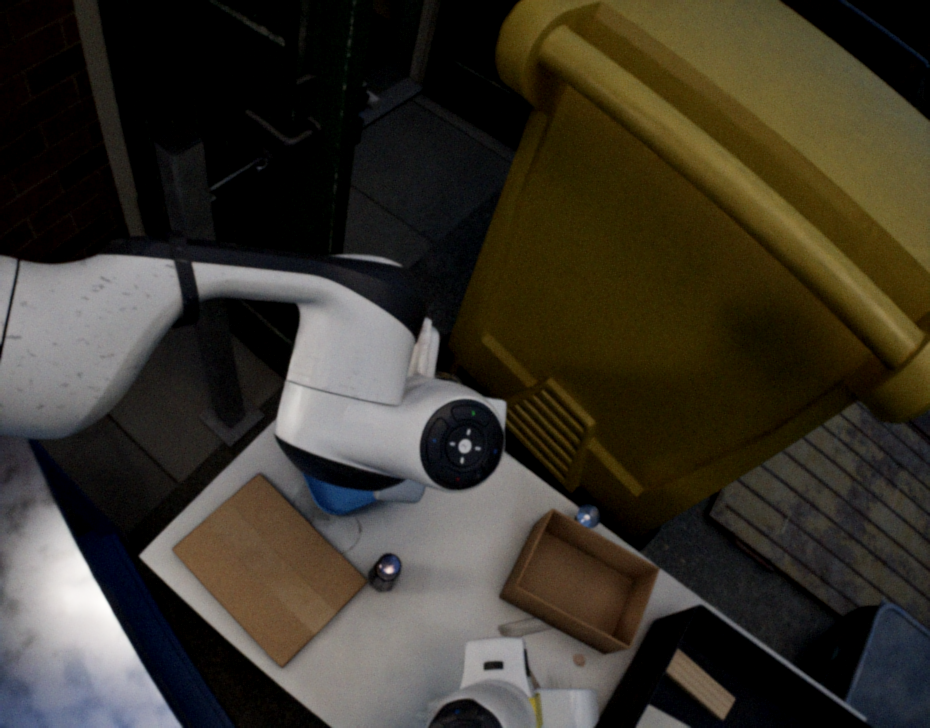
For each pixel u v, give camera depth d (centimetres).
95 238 161.2
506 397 170.6
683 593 102.5
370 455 46.6
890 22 327.7
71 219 148.8
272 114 105.5
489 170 253.9
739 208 79.4
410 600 92.7
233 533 90.3
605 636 87.3
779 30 100.8
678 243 105.3
